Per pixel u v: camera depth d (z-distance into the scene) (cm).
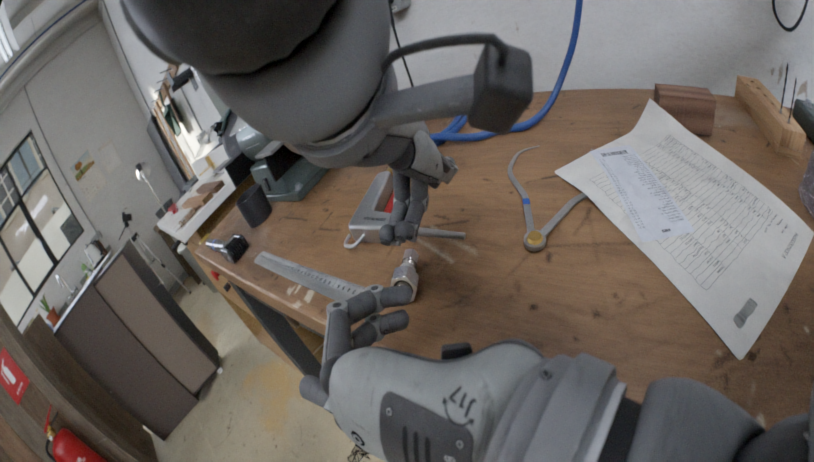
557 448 5.9
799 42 17.5
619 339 18.4
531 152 39.4
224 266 52.5
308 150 13.0
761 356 11.4
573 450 5.6
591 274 23.0
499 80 8.0
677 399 5.5
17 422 40.2
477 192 37.4
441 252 32.1
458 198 38.0
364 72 9.9
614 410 6.1
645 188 26.5
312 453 108.7
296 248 45.1
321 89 9.6
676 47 38.0
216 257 57.8
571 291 22.8
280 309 40.1
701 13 31.3
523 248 28.1
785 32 19.5
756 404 10.0
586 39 48.3
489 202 35.1
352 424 11.7
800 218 13.9
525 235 28.1
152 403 126.9
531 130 43.9
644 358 16.6
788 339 10.3
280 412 128.0
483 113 9.3
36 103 117.6
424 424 9.5
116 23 150.6
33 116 117.2
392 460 10.8
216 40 5.4
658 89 30.3
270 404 133.2
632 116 37.0
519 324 22.8
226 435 126.9
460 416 9.0
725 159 22.9
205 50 5.5
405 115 11.4
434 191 41.3
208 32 5.1
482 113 9.3
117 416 112.8
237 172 64.9
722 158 23.2
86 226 189.5
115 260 103.4
